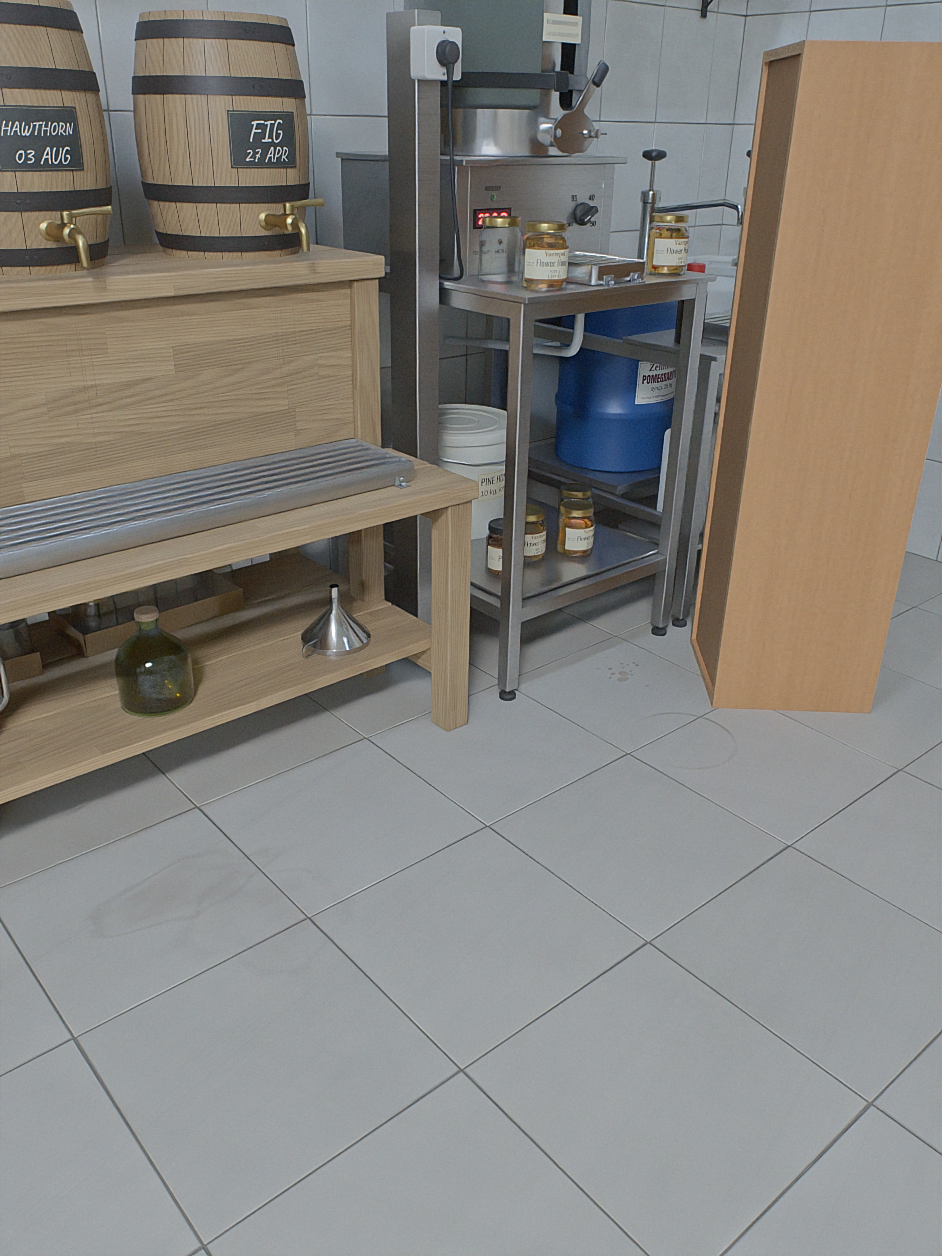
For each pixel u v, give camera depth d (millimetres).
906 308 1648
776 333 1673
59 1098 1169
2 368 1427
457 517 1712
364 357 1790
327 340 1748
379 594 2001
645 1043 1253
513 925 1434
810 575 1853
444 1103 1171
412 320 1796
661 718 1943
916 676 2108
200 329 1594
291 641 1830
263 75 1552
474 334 2449
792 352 1685
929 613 2384
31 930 1409
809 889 1512
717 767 1796
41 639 1821
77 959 1362
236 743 1840
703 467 2139
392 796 1704
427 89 1644
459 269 1832
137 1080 1193
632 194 2627
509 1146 1124
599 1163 1107
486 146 1811
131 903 1461
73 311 1462
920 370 1689
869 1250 1026
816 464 1764
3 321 1407
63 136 1399
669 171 2685
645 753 1833
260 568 2125
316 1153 1112
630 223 2658
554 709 1967
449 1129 1141
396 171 1721
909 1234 1041
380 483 1653
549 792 1721
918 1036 1270
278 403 1728
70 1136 1126
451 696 1855
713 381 2060
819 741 1878
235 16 1515
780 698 1965
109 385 1532
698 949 1398
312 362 1743
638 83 2511
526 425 1764
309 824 1632
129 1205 1056
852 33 2477
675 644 2221
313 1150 1115
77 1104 1162
